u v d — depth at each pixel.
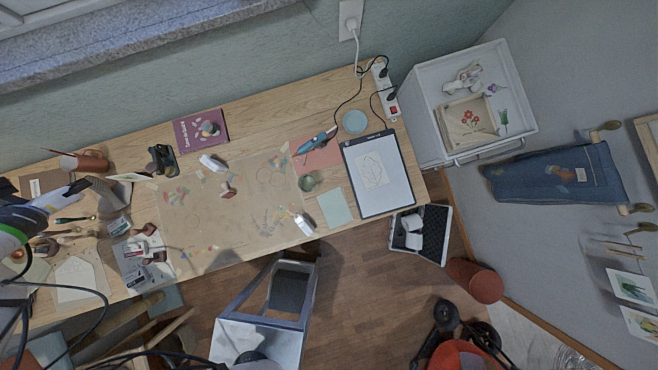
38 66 0.389
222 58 0.521
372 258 1.403
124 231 0.663
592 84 0.539
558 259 0.781
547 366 1.361
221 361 0.625
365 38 0.612
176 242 0.673
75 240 0.677
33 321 0.667
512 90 0.656
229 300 1.400
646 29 0.433
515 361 1.364
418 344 1.375
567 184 0.603
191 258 0.670
